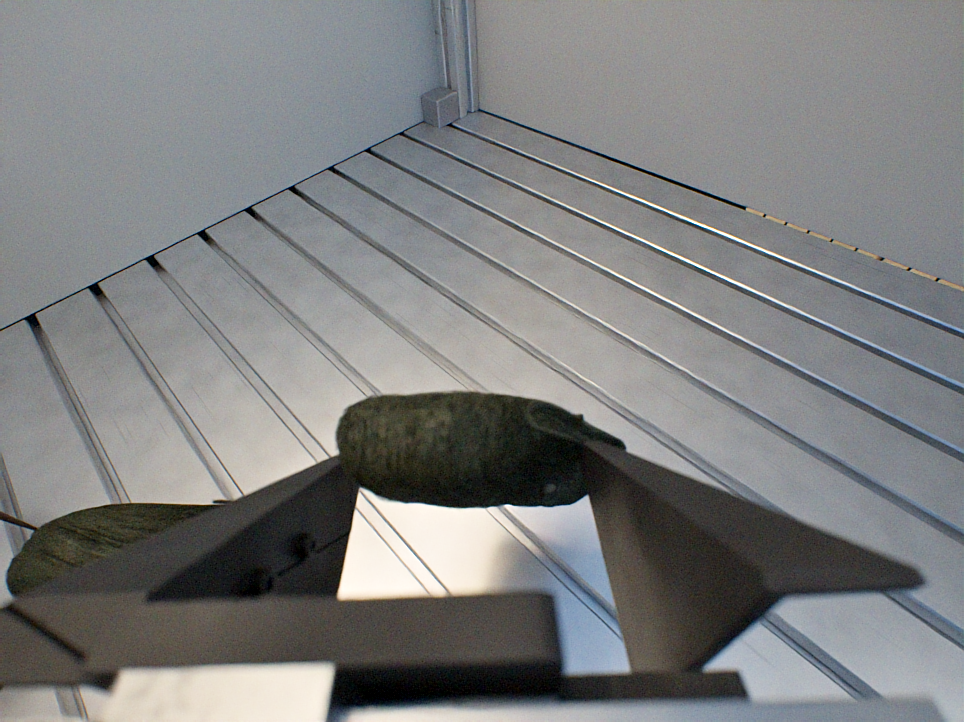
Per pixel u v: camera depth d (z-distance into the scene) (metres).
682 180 0.501
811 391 0.329
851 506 0.278
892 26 0.322
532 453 0.128
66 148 0.393
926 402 0.318
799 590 0.053
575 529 0.280
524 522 0.285
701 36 0.408
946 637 0.244
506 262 0.441
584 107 0.533
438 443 0.115
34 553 0.261
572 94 0.534
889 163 0.368
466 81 0.621
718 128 0.443
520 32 0.535
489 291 0.418
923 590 0.248
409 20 0.547
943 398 0.319
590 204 0.491
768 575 0.054
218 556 0.071
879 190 0.383
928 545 0.261
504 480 0.126
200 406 0.359
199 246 0.493
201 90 0.439
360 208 0.517
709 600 0.068
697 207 0.475
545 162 0.554
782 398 0.327
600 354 0.364
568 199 0.500
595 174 0.527
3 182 0.377
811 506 0.279
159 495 0.314
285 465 0.321
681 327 0.375
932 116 0.335
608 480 0.120
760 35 0.378
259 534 0.084
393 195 0.529
